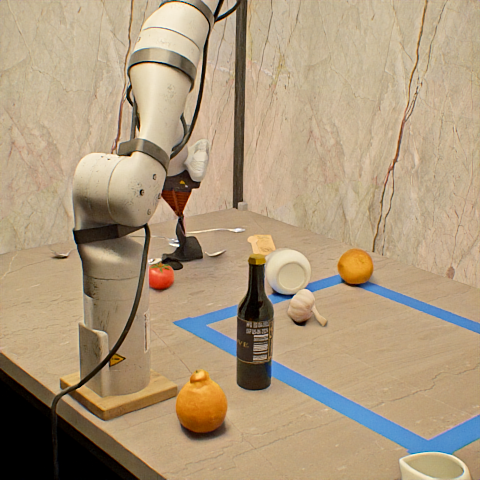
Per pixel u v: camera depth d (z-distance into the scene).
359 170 1.923
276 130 2.109
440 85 1.717
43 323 1.522
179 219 1.785
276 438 1.169
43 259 1.845
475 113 1.666
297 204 2.097
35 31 1.802
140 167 1.149
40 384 1.313
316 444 1.156
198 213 2.195
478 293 1.704
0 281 1.715
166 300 1.636
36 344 1.439
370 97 1.861
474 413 1.245
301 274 1.647
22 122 1.832
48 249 1.910
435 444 1.162
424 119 1.762
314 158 2.025
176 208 1.776
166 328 1.512
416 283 1.751
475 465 1.115
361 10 1.838
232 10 1.415
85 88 1.907
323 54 1.945
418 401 1.276
